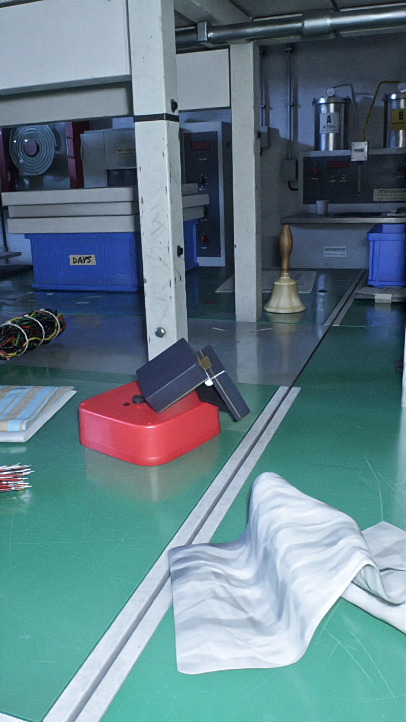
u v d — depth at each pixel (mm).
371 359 840
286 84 3531
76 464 556
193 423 576
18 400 701
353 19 742
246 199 1027
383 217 2977
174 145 687
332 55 3403
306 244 3221
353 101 3201
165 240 701
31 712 291
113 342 979
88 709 292
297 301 1148
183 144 3253
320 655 321
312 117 3534
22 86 709
